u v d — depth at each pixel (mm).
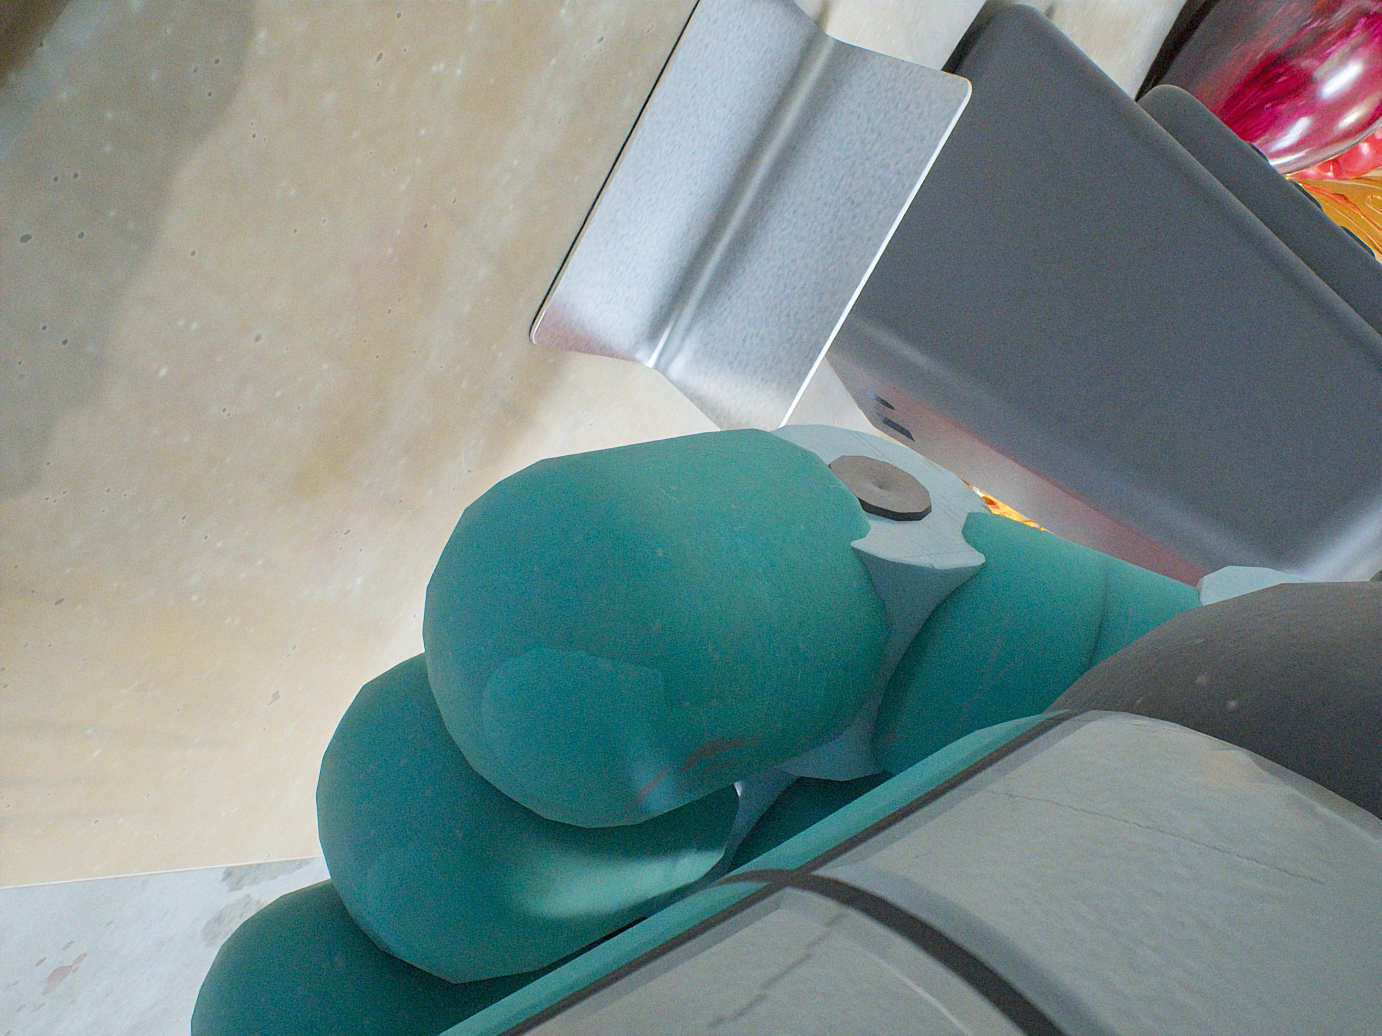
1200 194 222
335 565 159
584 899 84
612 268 175
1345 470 213
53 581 121
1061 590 83
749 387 178
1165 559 231
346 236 129
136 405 118
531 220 154
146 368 116
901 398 241
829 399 291
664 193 175
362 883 83
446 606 75
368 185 127
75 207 101
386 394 149
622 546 71
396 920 82
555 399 183
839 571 79
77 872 149
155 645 139
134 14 96
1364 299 227
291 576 153
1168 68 369
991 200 230
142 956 2053
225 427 129
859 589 80
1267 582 91
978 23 241
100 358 111
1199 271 221
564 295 168
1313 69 342
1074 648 82
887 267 232
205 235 114
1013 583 83
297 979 86
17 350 104
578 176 157
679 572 71
